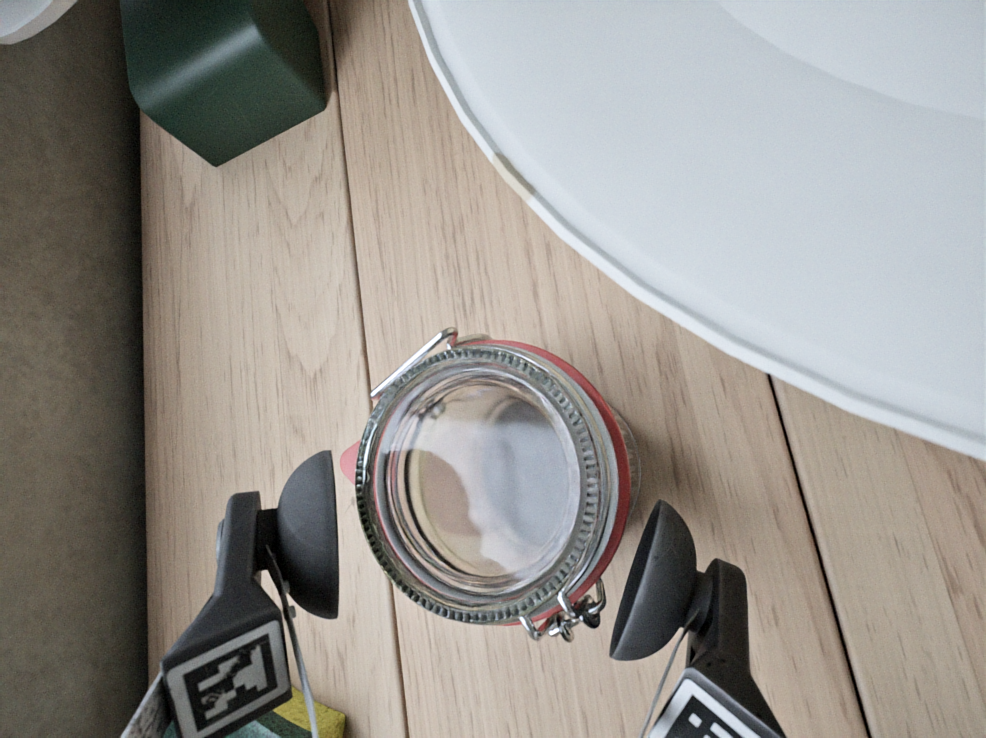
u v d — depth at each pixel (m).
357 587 0.232
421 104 0.253
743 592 0.113
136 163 0.359
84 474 0.286
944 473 0.154
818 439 0.168
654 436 0.189
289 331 0.269
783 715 0.162
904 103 0.078
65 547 0.271
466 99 0.094
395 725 0.215
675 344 0.190
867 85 0.080
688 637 0.127
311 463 0.120
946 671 0.148
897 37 0.080
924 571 0.153
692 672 0.095
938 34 0.078
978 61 0.076
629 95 0.088
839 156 0.077
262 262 0.284
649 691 0.178
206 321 0.297
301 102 0.274
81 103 0.333
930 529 0.153
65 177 0.313
